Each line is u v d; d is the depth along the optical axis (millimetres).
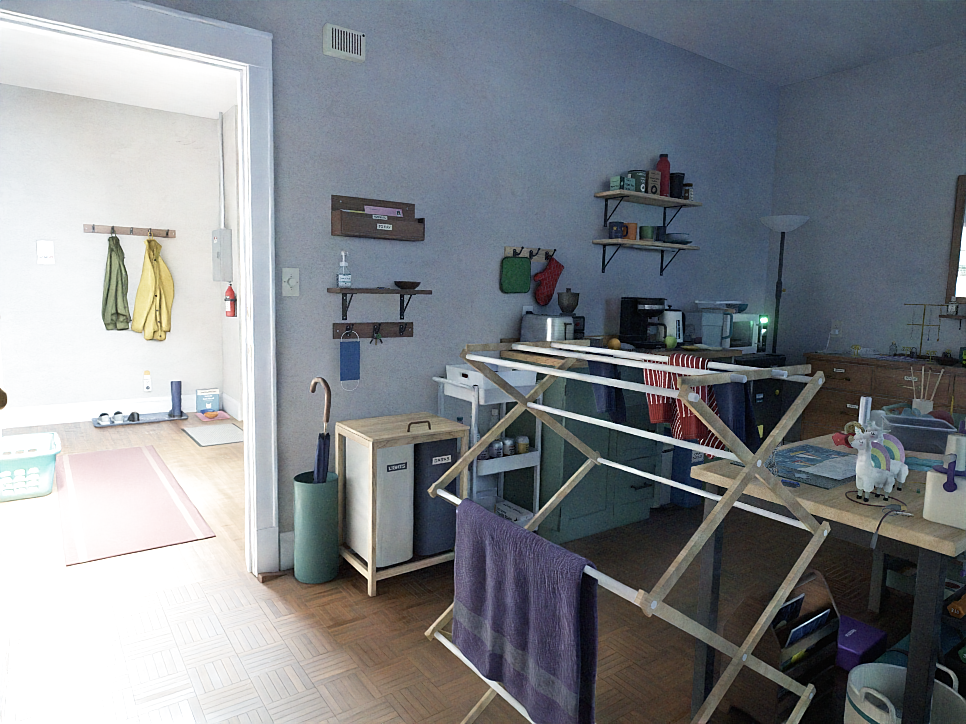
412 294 2767
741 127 4230
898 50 3752
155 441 4724
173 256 5622
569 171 3375
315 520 2504
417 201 2858
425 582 2571
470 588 1344
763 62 3998
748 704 1750
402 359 2899
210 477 3885
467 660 1408
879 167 3953
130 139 5336
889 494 1506
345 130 2626
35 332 5091
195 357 5818
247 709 1779
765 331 3886
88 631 2153
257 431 2527
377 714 1771
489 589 1297
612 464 1744
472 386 2709
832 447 1964
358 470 2550
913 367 3429
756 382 3701
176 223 5609
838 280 4186
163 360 5664
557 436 2877
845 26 3438
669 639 2191
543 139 3248
